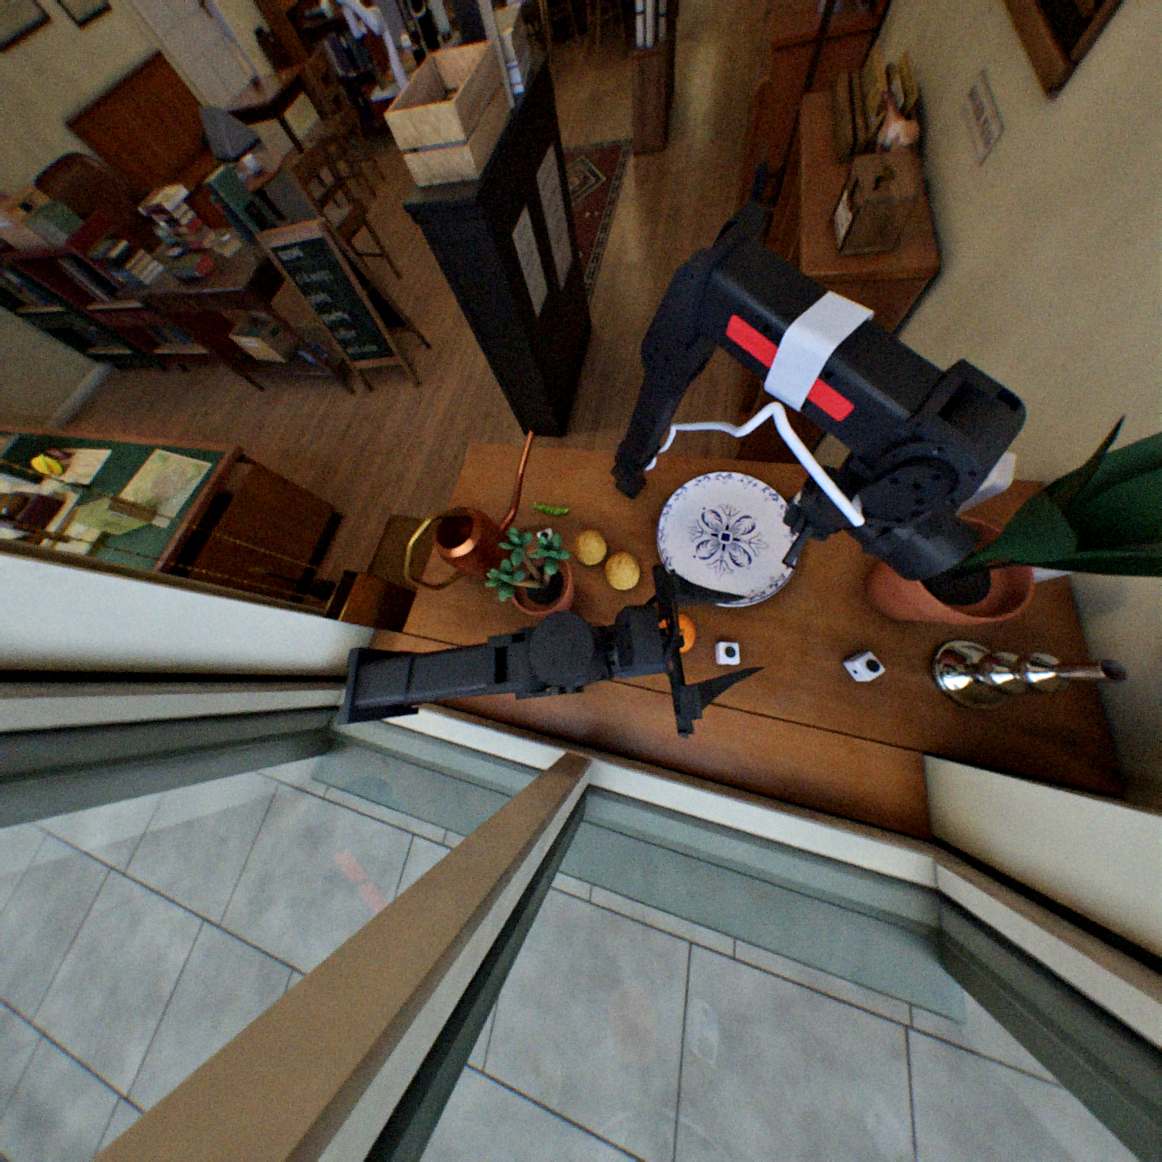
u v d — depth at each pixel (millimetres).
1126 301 483
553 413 1863
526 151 1249
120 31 3106
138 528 1482
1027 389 607
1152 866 250
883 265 875
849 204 855
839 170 1034
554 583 555
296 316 3049
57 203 2009
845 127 1028
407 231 3231
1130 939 256
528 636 331
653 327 290
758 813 423
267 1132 79
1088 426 508
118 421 2960
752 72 3140
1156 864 249
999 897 312
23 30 2673
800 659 527
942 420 198
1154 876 249
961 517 434
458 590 673
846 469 283
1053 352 571
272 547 1771
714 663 547
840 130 1060
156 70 3308
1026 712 459
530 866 228
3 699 272
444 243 1176
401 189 3558
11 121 2682
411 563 518
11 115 2679
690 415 1940
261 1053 92
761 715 514
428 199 1064
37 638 308
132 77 3180
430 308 2737
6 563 289
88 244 2078
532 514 704
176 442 1655
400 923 143
